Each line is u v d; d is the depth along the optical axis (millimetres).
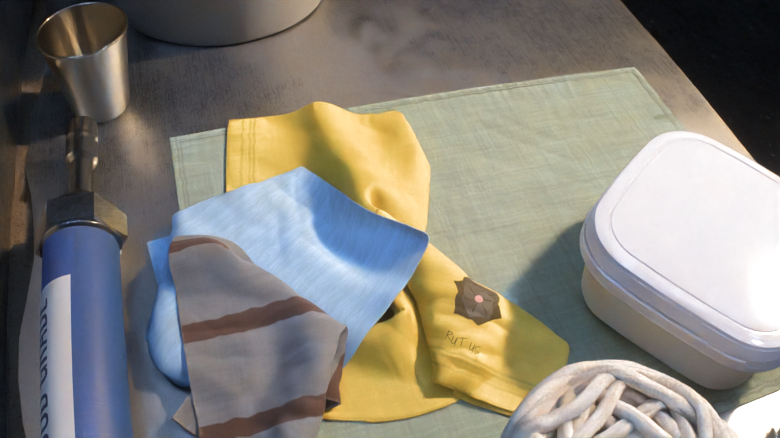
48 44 521
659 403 310
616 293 402
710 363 392
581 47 640
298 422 379
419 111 570
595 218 414
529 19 665
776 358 364
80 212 426
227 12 591
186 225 465
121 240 445
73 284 394
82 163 478
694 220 411
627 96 594
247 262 427
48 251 415
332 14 656
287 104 573
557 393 320
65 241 414
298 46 623
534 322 429
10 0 568
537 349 422
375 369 415
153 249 473
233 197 484
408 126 540
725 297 377
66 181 512
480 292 429
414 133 537
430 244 448
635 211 416
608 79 608
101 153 531
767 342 360
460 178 524
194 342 408
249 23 607
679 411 307
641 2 2277
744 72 2062
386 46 627
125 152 533
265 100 575
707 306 375
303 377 390
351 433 395
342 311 430
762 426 401
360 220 461
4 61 527
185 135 544
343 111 555
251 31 615
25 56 602
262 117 557
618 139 559
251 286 421
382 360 414
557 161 539
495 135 555
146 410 400
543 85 598
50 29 522
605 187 524
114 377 369
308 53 617
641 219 412
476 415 405
